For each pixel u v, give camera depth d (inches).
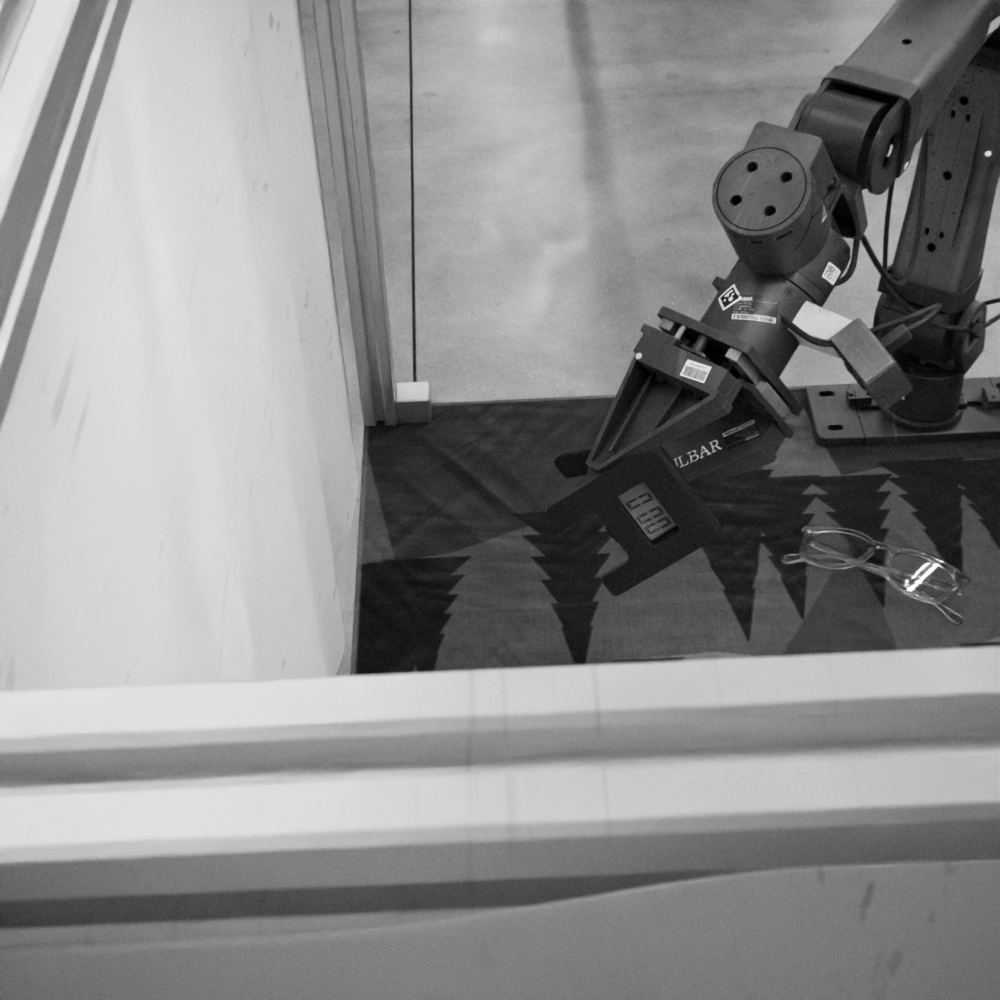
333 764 9.30
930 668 9.30
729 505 55.19
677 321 41.28
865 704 9.16
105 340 23.62
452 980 8.49
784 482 55.93
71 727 9.23
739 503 55.25
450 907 9.13
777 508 54.99
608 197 133.31
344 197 52.73
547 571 53.24
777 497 55.39
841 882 8.39
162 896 9.26
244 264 35.35
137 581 25.29
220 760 9.28
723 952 8.73
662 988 8.87
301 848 8.63
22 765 9.26
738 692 9.22
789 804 8.65
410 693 9.31
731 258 126.30
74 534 22.11
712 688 9.25
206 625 29.51
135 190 25.53
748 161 39.50
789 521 54.51
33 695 9.41
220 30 34.86
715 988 8.95
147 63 28.04
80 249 22.49
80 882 8.77
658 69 148.61
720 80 146.69
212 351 33.24
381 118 144.10
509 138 140.74
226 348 34.48
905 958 8.86
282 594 40.26
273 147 43.60
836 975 8.96
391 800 8.77
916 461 56.45
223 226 33.79
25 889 8.80
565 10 157.86
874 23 153.46
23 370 20.09
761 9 156.42
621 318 121.20
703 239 128.35
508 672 9.40
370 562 53.86
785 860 8.80
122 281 24.38
